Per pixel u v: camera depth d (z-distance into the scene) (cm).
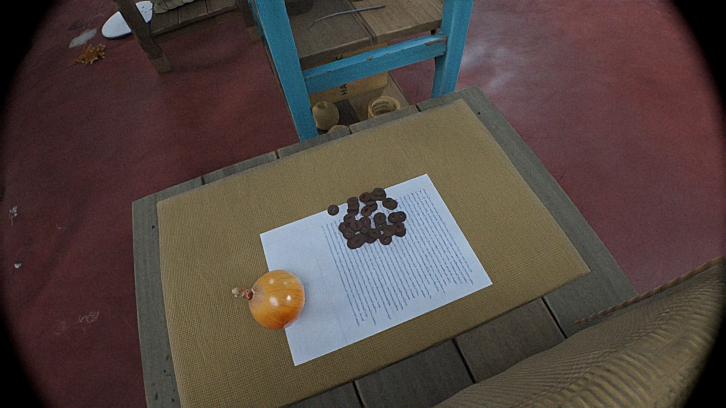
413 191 54.4
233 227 53.2
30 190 115.8
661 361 15.7
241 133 120.6
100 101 138.0
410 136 60.1
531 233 49.4
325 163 58.3
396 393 40.5
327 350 43.3
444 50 64.4
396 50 60.6
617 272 45.8
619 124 112.5
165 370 43.1
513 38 139.3
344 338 43.9
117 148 122.1
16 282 96.1
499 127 60.4
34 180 118.2
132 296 92.2
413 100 123.2
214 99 131.0
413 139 59.7
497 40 138.9
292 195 55.5
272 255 50.4
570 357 23.5
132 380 80.6
